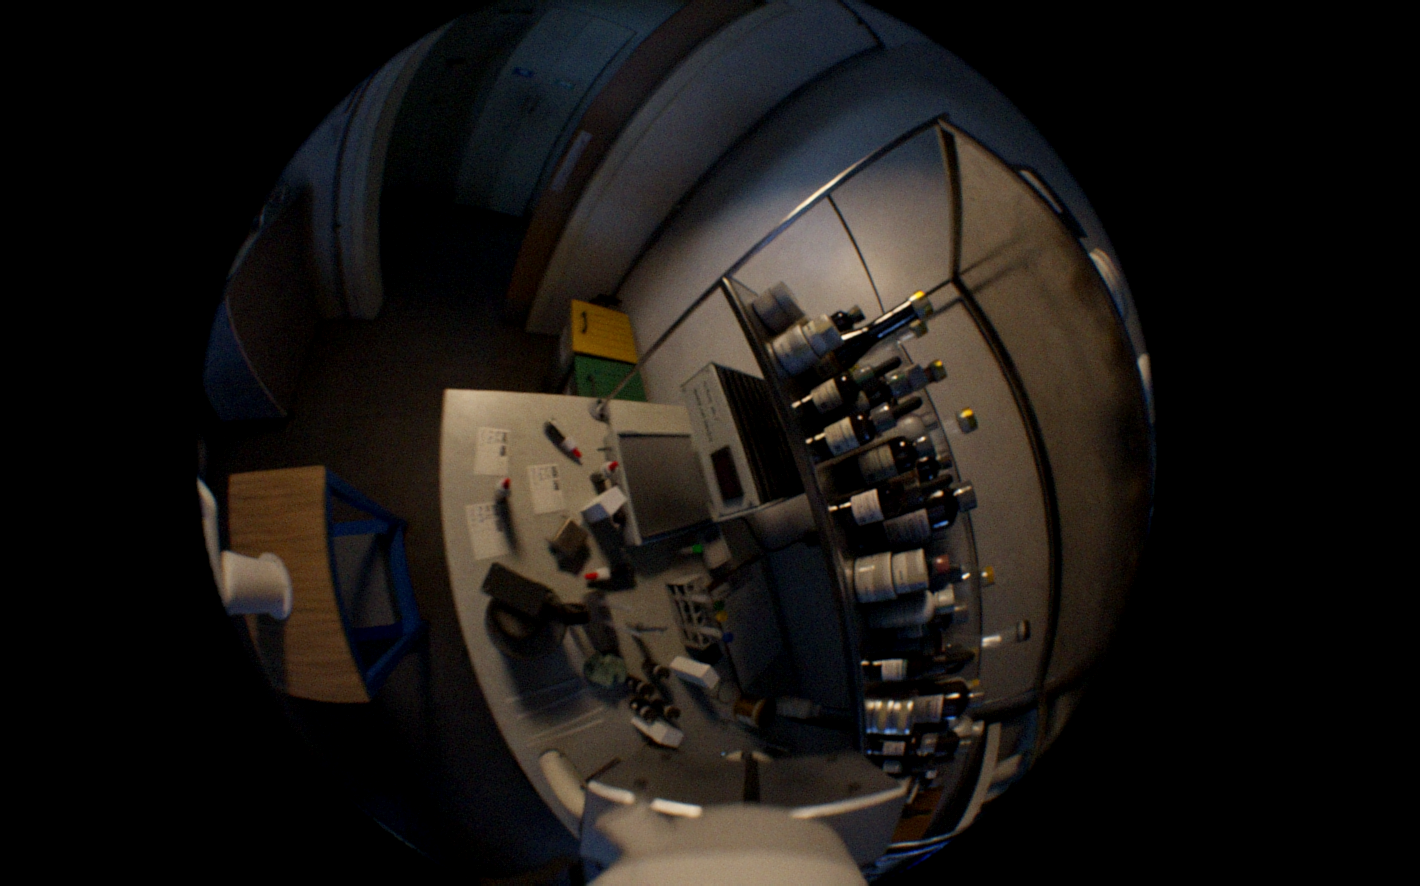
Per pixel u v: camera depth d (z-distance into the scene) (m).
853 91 0.291
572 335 1.002
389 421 0.834
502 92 0.578
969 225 0.162
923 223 0.351
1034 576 0.200
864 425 0.211
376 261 0.643
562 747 0.248
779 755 0.598
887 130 0.300
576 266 1.189
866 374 0.217
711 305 0.900
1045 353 0.133
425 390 0.995
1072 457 0.113
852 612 0.192
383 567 0.527
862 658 0.179
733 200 0.782
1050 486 0.187
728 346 0.852
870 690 0.173
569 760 0.231
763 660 0.563
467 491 0.346
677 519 0.512
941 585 0.231
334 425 0.620
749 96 0.480
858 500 0.221
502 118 0.789
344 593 0.378
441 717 0.496
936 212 0.314
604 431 0.555
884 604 0.201
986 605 0.281
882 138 0.327
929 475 0.319
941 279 0.359
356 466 0.673
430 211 1.174
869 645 0.197
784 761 0.077
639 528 0.454
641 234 1.114
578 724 0.285
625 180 0.815
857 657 0.178
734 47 0.255
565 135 1.263
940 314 0.380
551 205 0.859
